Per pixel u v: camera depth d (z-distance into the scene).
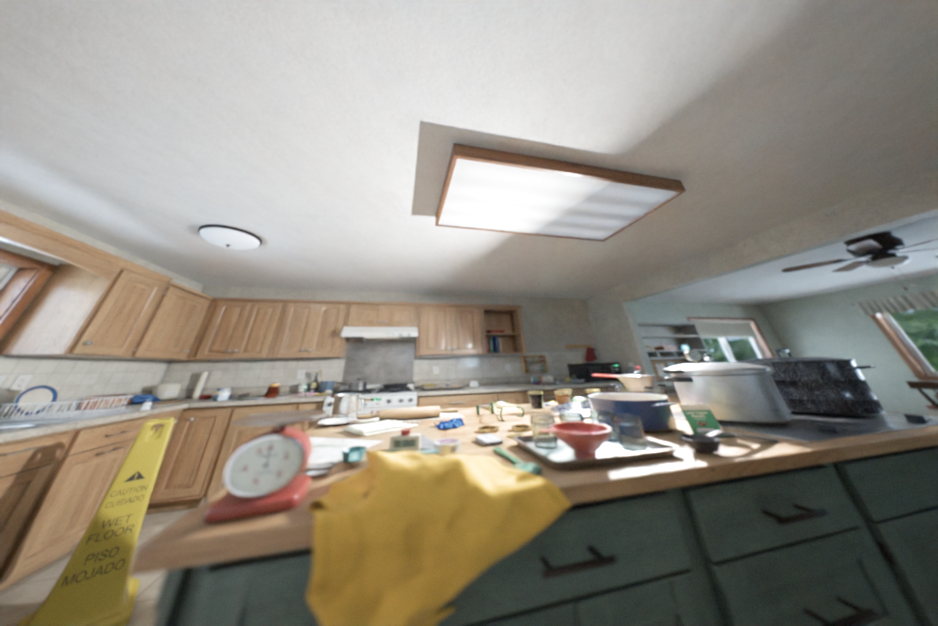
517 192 1.472
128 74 0.912
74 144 1.179
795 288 3.989
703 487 0.601
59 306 1.691
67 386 1.883
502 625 0.428
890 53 0.913
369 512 0.429
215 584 0.382
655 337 4.103
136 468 1.252
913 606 0.599
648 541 0.526
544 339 3.781
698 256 2.653
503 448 0.753
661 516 0.551
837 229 1.808
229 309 2.778
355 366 3.075
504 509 0.459
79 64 0.879
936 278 3.441
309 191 1.531
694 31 0.837
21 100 0.987
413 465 0.512
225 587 0.383
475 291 3.668
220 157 1.273
